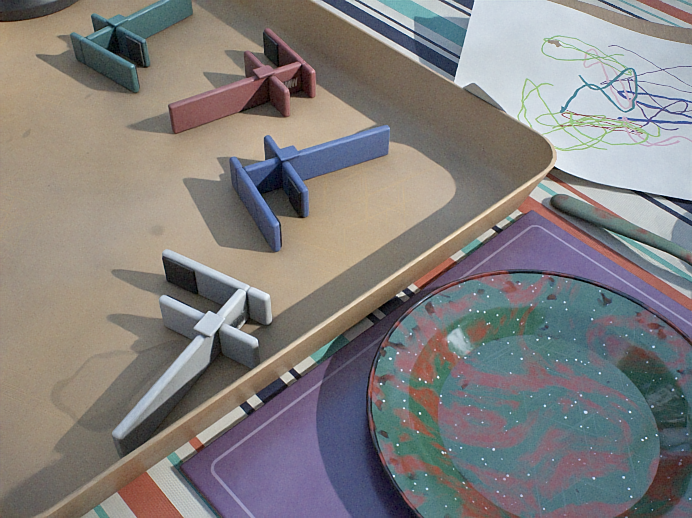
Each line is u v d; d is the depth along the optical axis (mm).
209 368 461
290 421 437
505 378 457
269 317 478
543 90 654
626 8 771
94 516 402
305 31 692
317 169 575
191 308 459
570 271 520
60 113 628
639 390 453
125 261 519
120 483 397
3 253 521
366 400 427
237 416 444
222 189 569
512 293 486
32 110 630
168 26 719
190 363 439
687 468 410
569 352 471
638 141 618
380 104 644
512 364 464
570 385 455
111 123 620
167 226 542
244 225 544
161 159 591
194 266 482
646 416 441
